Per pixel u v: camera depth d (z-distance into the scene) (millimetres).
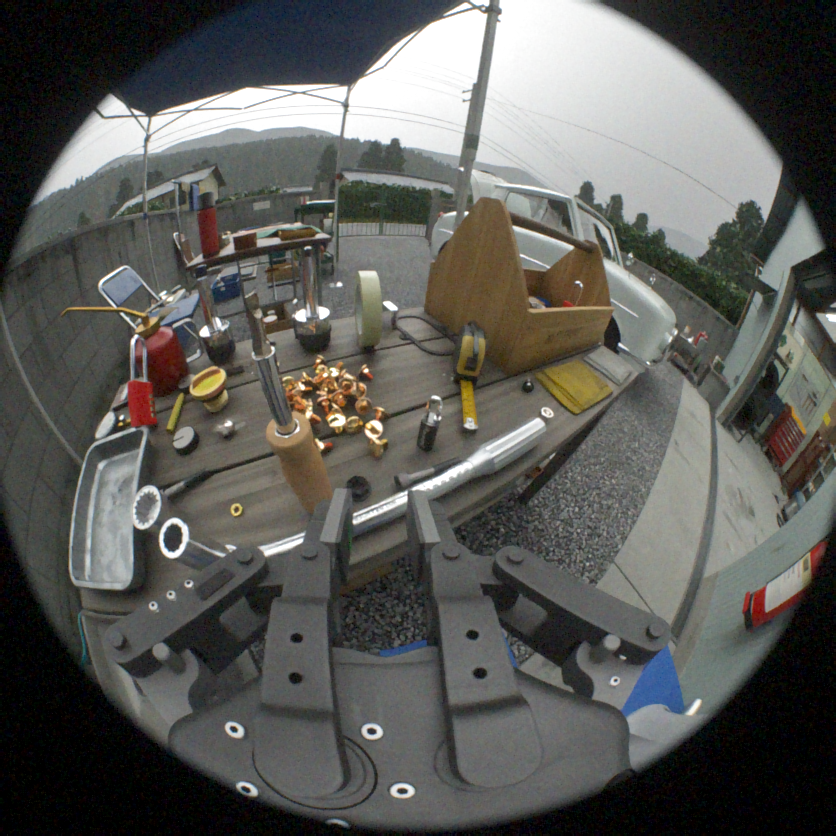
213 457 208
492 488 233
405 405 305
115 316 809
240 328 1583
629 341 1296
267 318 1354
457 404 318
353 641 469
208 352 298
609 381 426
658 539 707
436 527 84
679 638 291
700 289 2832
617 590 571
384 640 486
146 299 1261
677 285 2666
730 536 578
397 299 2189
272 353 96
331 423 246
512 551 62
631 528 773
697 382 2304
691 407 1671
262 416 261
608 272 1271
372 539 184
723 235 6163
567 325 390
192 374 276
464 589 50
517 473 249
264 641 399
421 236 5686
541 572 53
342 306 1966
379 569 637
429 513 86
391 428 276
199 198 465
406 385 333
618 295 1264
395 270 2976
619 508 857
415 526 80
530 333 336
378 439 262
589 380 396
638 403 1517
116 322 829
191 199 1592
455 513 211
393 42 394
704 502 823
